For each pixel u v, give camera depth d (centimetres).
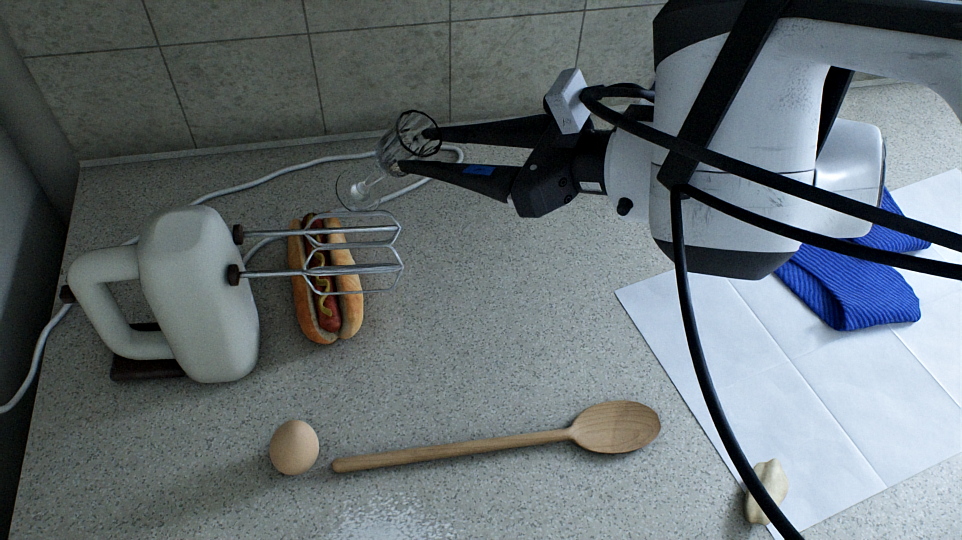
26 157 86.4
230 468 65.9
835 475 67.2
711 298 78.6
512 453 67.6
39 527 62.3
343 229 64.0
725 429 32.7
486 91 90.1
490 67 87.4
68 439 67.1
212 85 82.3
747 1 39.1
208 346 64.9
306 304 71.6
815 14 36.5
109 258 59.8
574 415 70.0
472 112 92.3
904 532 64.3
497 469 66.6
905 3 33.1
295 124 88.7
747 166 29.4
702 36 41.1
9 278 79.6
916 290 80.1
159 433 67.7
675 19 42.3
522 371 72.7
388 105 89.0
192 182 86.5
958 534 64.4
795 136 41.7
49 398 69.4
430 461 66.9
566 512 64.5
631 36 87.6
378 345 74.0
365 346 73.9
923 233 26.2
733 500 65.6
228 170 87.8
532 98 92.3
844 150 47.7
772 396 71.8
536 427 69.2
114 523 62.7
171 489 64.6
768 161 41.6
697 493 65.9
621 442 68.0
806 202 43.7
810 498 65.8
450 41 83.5
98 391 70.0
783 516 29.4
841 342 75.8
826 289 79.2
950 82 30.9
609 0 83.1
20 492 64.1
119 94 81.0
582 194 87.2
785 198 42.4
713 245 43.2
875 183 46.9
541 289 78.8
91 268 59.7
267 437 67.8
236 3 75.2
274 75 82.8
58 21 73.2
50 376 70.8
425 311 76.6
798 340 75.8
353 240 82.0
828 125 45.4
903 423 70.5
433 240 82.3
